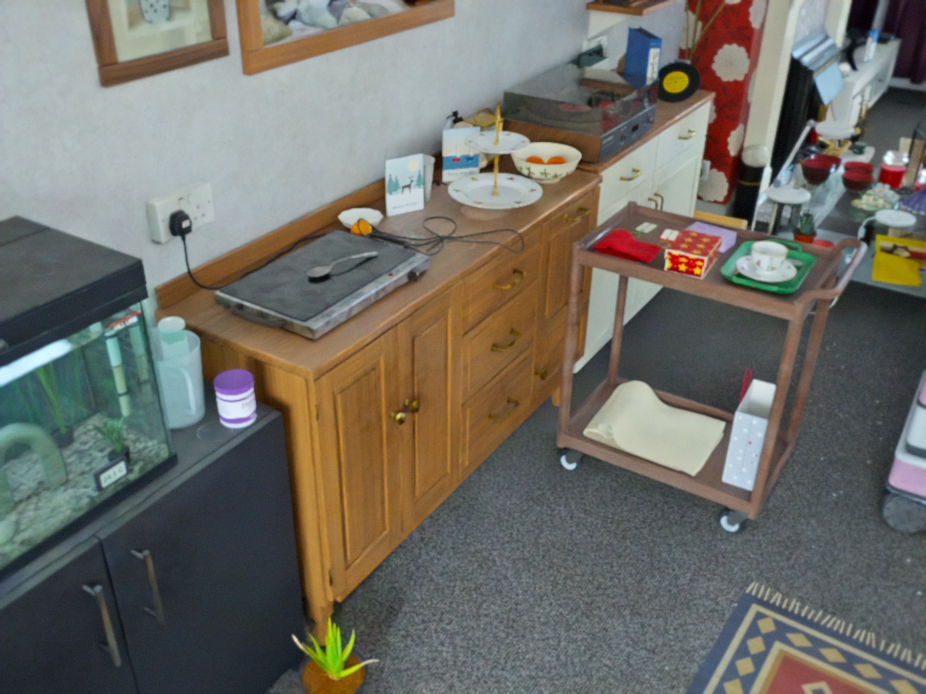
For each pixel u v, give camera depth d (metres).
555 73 3.175
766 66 4.124
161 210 1.820
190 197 1.871
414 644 2.161
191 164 1.894
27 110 1.552
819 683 2.075
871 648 2.164
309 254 2.047
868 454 2.828
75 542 1.411
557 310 2.650
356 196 2.349
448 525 2.520
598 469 2.744
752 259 2.254
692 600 2.294
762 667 2.111
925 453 2.395
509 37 2.841
